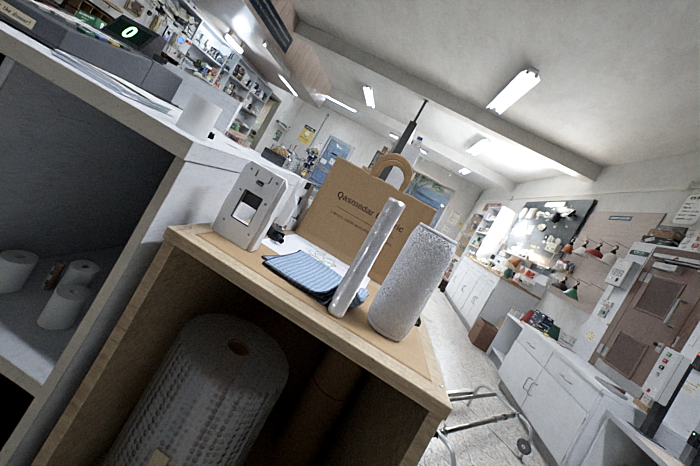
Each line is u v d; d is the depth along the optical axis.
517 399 2.681
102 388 0.480
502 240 6.377
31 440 0.470
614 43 2.531
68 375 0.462
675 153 3.453
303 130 11.151
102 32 0.796
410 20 3.638
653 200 3.391
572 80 3.166
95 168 0.697
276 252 0.590
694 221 2.855
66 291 0.561
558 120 3.989
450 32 3.458
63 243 0.724
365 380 0.826
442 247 0.477
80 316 0.603
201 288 0.619
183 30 5.030
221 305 0.783
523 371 2.790
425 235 0.486
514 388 2.784
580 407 2.115
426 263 0.476
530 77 3.400
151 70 0.781
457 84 4.491
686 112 2.845
